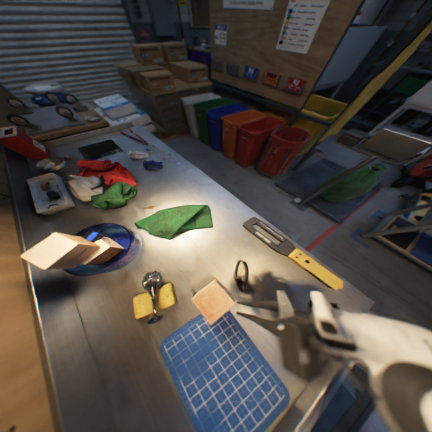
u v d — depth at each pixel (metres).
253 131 1.643
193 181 0.732
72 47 2.147
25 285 0.373
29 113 1.237
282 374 0.353
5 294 0.329
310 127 1.538
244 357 0.367
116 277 0.470
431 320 1.049
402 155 0.756
